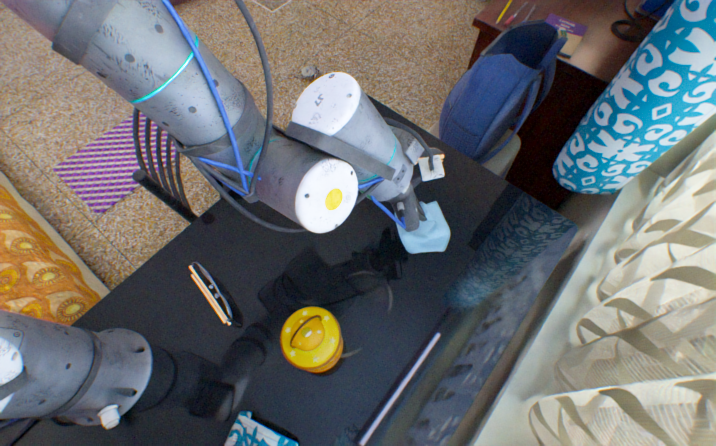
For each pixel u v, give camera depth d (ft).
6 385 1.087
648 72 1.828
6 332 1.356
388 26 7.371
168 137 3.090
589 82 3.327
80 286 3.849
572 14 3.662
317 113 1.396
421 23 7.434
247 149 1.539
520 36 3.116
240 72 6.692
